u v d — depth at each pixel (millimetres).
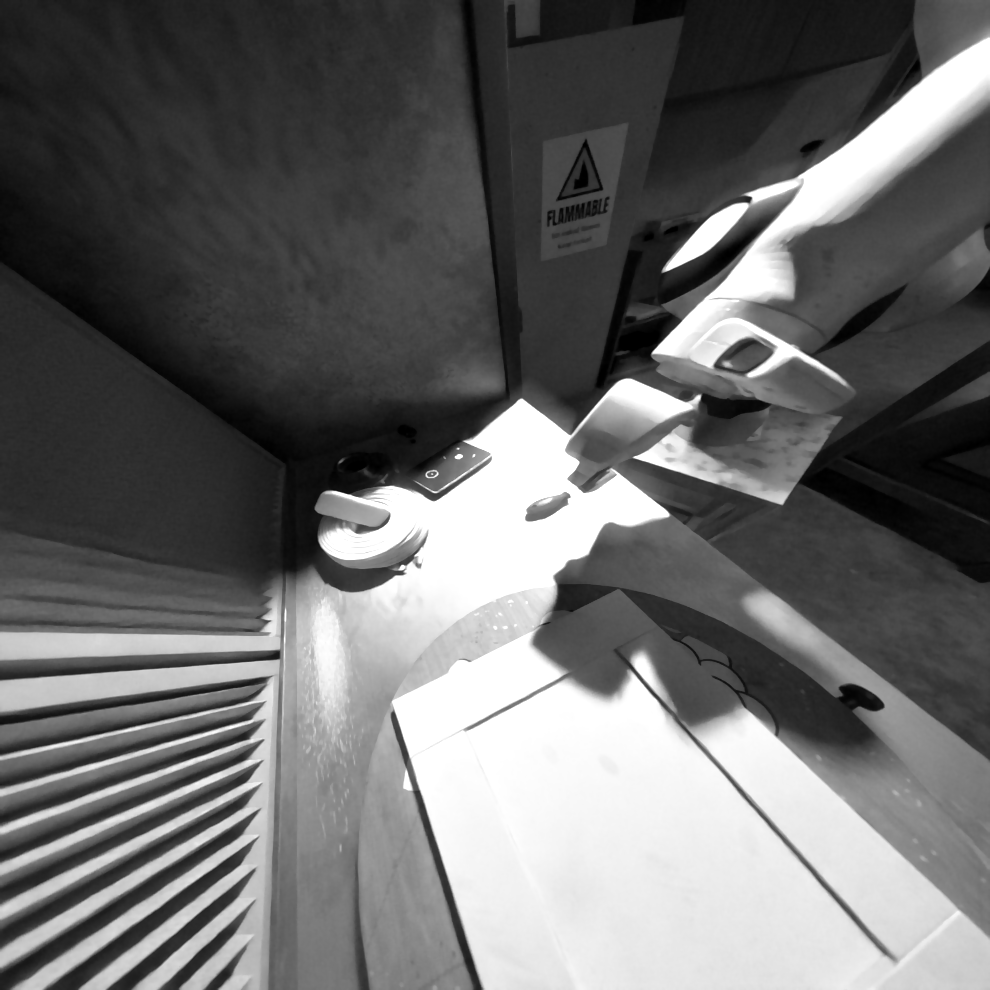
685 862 182
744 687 242
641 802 201
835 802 186
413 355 521
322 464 619
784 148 1439
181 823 202
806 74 1142
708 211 1576
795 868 175
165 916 187
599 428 193
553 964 163
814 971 153
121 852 175
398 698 261
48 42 220
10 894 148
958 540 1033
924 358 1740
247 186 306
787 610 307
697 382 206
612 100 846
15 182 264
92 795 181
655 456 640
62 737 192
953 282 310
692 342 194
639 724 229
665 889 177
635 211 1105
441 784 219
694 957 161
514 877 185
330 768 277
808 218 153
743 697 238
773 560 1084
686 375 208
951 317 1991
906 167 130
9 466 222
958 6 170
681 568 354
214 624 311
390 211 356
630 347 2151
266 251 351
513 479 501
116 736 196
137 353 395
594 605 289
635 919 171
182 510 338
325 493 387
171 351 405
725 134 1319
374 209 350
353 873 231
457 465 521
